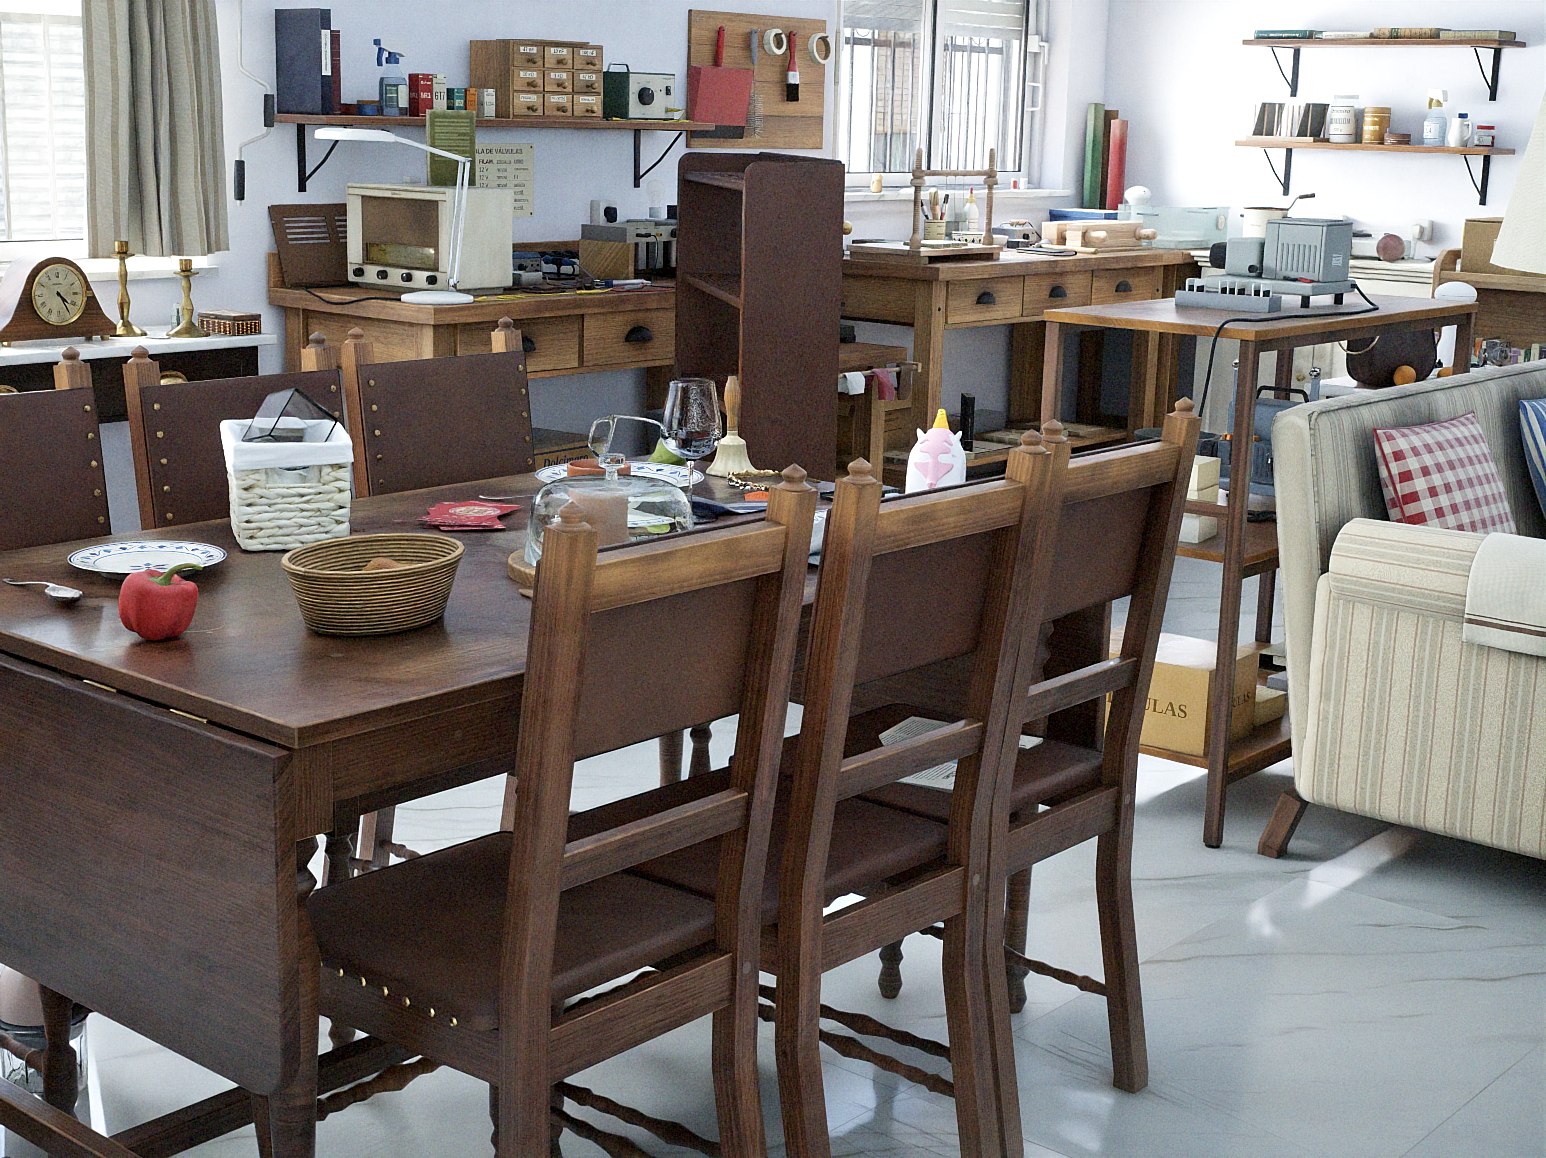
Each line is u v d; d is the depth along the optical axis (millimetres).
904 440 7403
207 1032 2139
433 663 2244
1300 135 7705
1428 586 3651
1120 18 8317
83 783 2223
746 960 2331
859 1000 3287
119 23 4949
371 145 5719
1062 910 3683
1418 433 3932
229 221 5416
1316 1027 3233
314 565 2438
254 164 5445
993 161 6963
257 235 5487
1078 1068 3072
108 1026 3125
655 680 2138
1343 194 7827
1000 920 2739
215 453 3145
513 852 2042
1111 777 2941
